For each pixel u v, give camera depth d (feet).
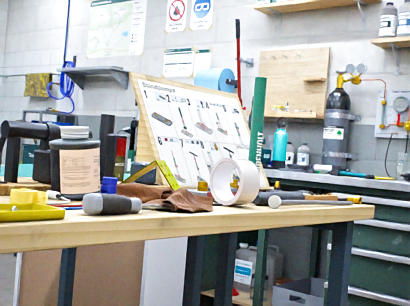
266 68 12.066
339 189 8.762
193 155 4.781
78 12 16.500
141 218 2.702
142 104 4.570
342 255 4.735
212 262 10.645
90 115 15.916
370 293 8.233
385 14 10.178
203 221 3.058
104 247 7.710
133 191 3.313
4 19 18.849
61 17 17.013
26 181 3.600
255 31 12.460
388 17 10.148
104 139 3.950
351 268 8.555
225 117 5.418
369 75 10.732
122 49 15.198
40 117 15.305
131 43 14.984
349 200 4.859
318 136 11.349
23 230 2.209
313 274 11.038
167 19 14.186
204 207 3.287
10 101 18.554
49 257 7.940
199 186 4.288
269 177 9.575
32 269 8.011
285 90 11.738
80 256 7.807
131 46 14.978
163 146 4.536
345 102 10.545
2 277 12.545
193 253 5.767
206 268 10.518
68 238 2.378
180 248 8.809
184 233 2.945
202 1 13.478
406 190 7.939
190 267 5.783
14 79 18.468
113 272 7.665
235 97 5.726
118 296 7.638
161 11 14.339
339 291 4.736
